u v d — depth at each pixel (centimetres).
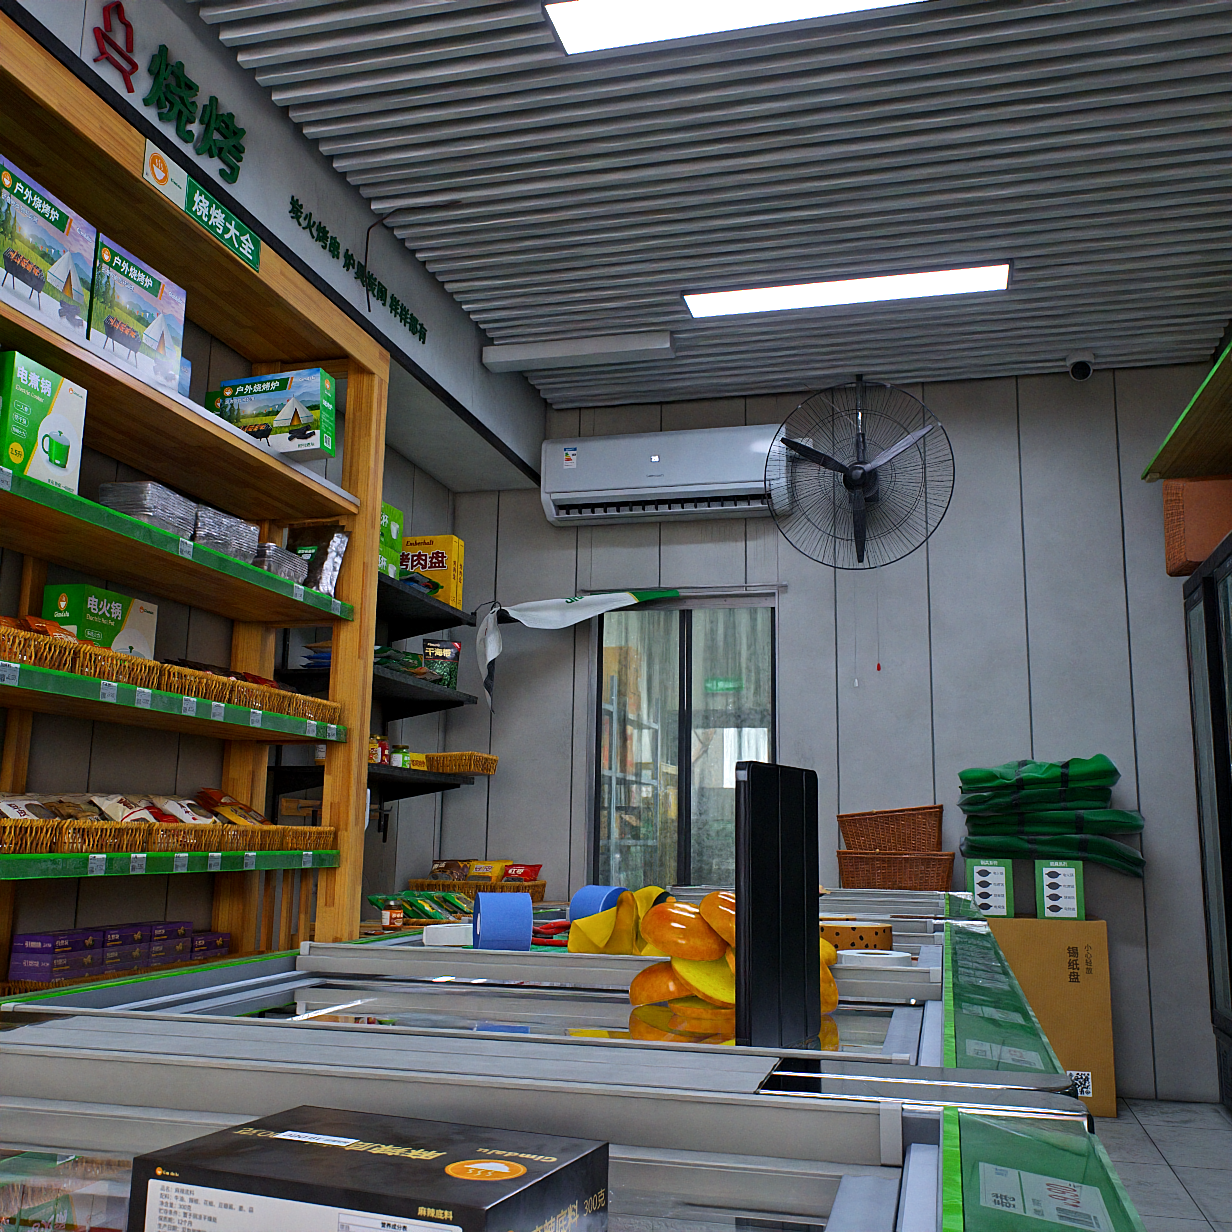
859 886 498.7
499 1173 51.8
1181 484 481.1
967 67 331.0
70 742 340.2
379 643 529.3
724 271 452.6
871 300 471.1
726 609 1025.1
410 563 521.1
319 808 466.9
